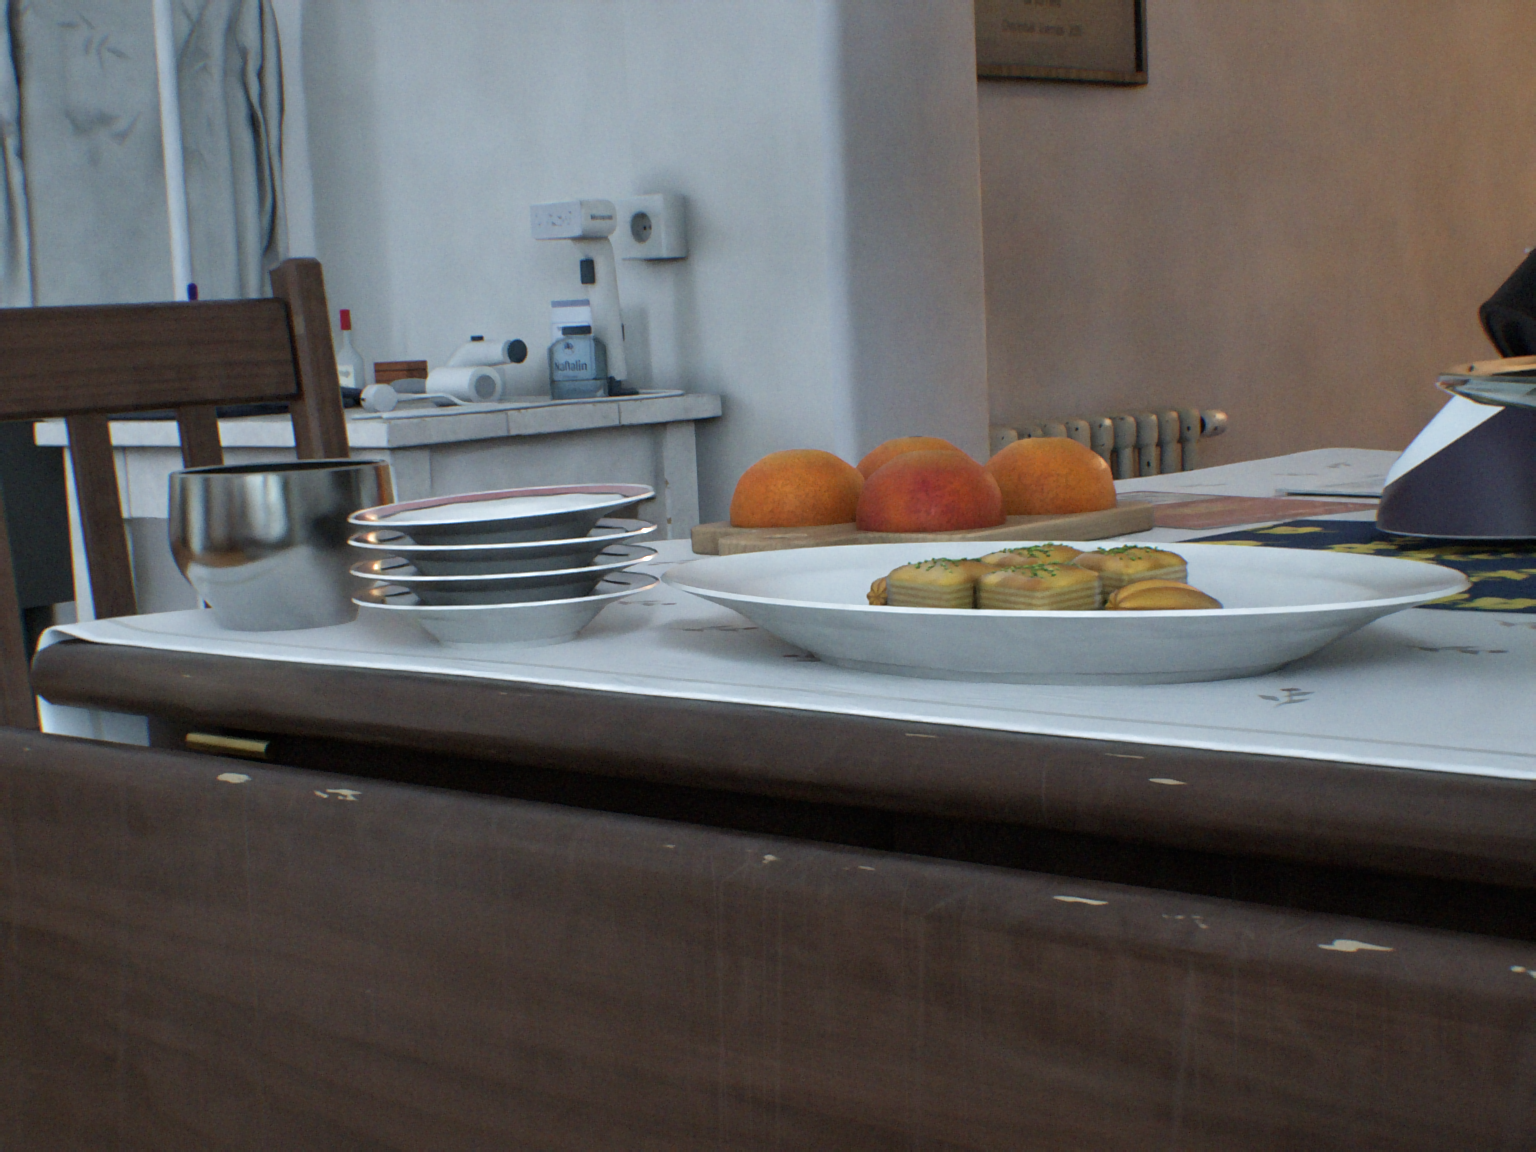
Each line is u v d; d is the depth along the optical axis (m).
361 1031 0.903
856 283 3.246
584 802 0.940
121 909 0.996
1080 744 0.733
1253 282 4.467
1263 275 4.490
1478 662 0.840
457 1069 0.869
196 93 3.736
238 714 0.987
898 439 1.387
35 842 1.033
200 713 1.005
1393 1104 0.629
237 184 3.780
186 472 1.106
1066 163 4.047
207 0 3.719
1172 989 0.669
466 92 3.650
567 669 0.918
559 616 0.979
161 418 3.364
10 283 3.527
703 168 3.363
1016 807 0.739
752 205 3.314
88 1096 1.027
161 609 4.314
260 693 0.975
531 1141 0.848
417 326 3.785
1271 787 0.683
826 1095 0.756
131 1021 1.000
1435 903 0.687
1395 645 0.887
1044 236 4.014
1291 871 0.716
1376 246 4.773
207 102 3.734
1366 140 4.726
